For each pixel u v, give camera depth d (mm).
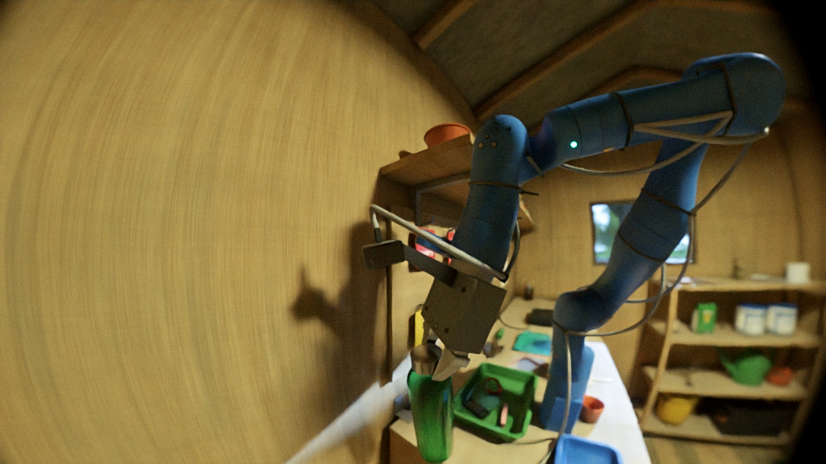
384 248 195
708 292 423
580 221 1136
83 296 81
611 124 124
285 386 237
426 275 479
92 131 80
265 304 233
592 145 149
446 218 566
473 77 738
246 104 209
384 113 411
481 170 216
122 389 93
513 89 759
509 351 648
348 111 338
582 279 1114
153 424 106
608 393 294
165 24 105
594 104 130
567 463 176
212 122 181
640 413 544
